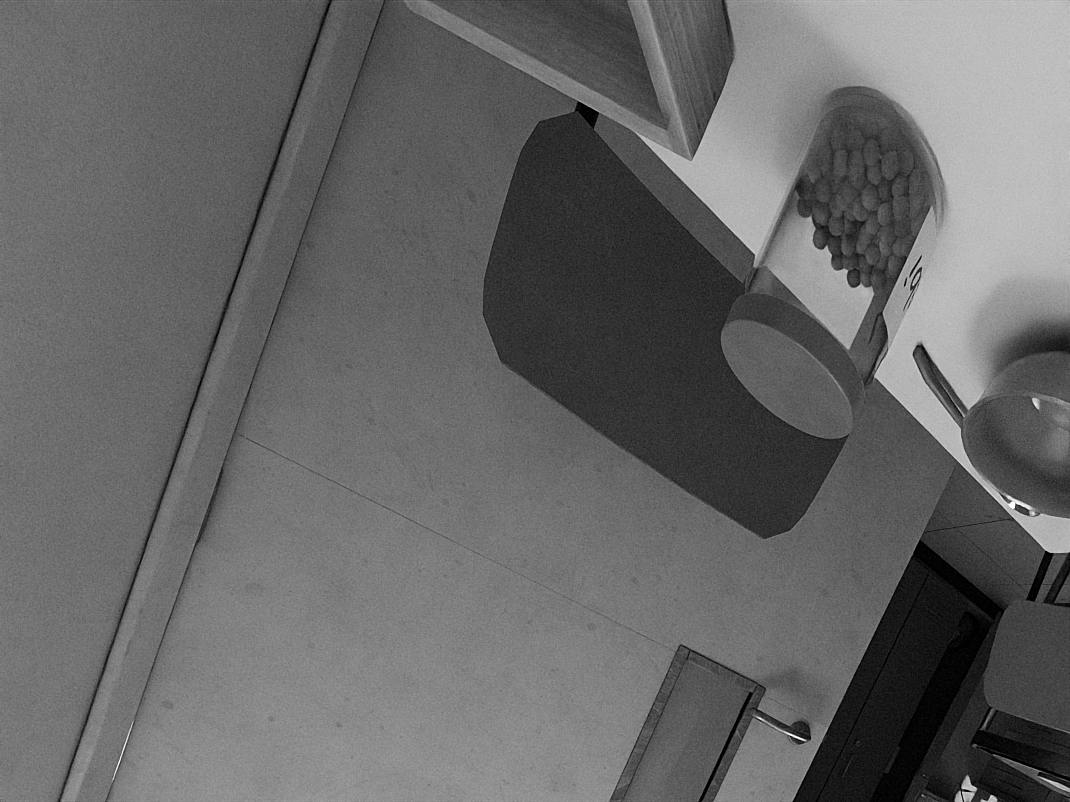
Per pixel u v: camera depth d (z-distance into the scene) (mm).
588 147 516
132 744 737
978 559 2486
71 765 663
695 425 673
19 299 411
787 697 1160
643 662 1005
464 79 687
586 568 916
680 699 1078
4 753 563
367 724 847
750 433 690
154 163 467
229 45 489
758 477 717
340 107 629
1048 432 392
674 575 982
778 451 706
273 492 724
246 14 493
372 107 661
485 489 823
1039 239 277
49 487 494
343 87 621
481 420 796
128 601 640
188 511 656
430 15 258
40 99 375
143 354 531
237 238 584
